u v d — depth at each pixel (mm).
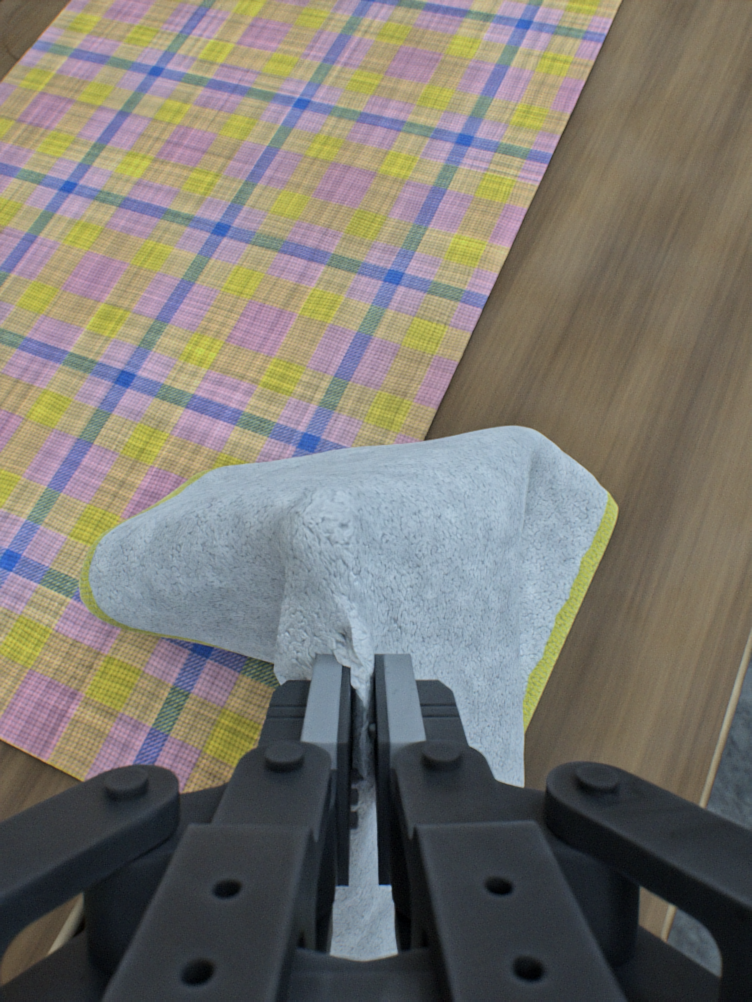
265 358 280
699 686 218
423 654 156
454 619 163
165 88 349
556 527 237
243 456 263
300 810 82
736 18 335
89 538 255
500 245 291
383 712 109
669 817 81
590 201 299
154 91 349
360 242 299
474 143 315
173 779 89
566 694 221
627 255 286
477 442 195
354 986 59
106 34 370
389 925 173
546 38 338
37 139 343
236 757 221
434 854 67
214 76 349
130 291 299
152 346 287
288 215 308
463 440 199
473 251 291
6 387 285
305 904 68
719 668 220
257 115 335
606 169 305
